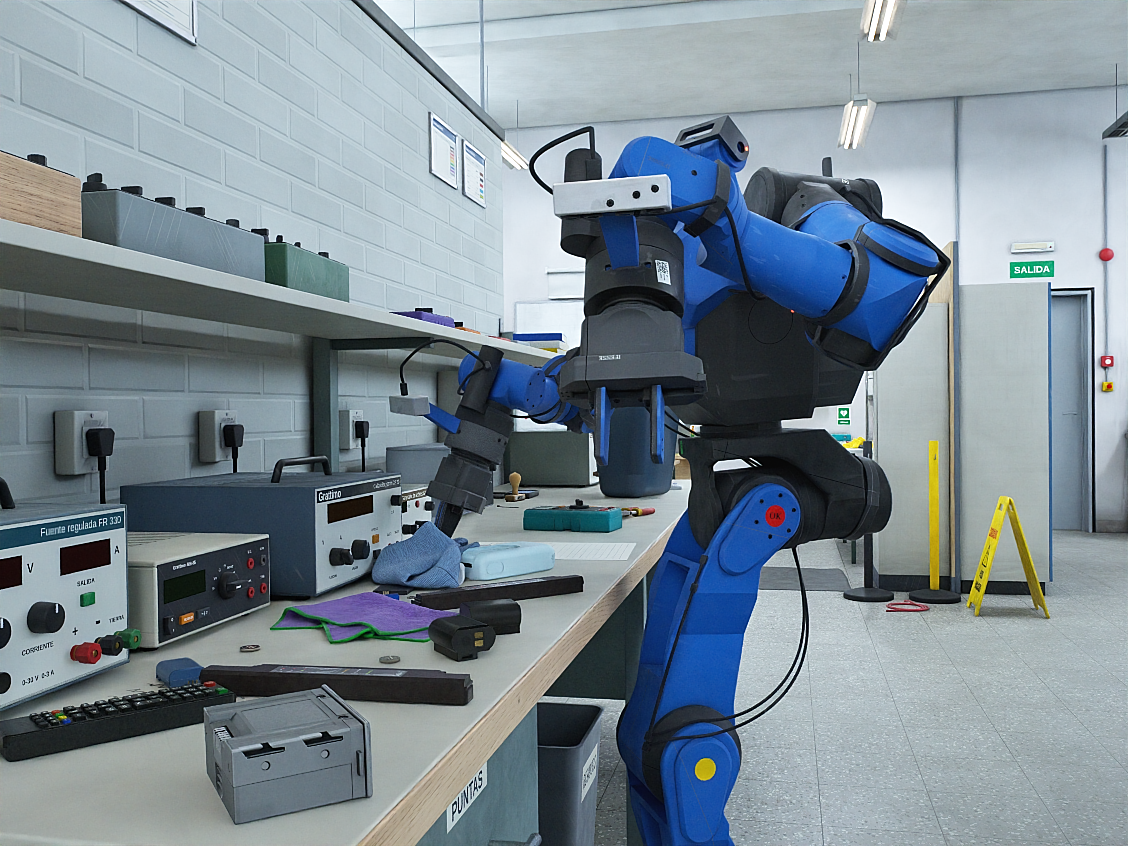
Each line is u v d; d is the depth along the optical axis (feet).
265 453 6.444
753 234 3.024
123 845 1.873
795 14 21.674
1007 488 19.195
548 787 7.276
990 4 21.251
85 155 4.808
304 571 4.244
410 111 8.994
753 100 29.191
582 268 31.129
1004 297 19.156
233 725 2.136
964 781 9.679
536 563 4.962
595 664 9.819
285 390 6.708
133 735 2.484
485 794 3.001
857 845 8.290
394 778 2.192
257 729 2.062
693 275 4.364
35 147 4.487
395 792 2.111
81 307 4.772
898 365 19.636
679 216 2.924
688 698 4.574
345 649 3.396
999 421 19.207
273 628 3.711
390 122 8.535
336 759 2.041
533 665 3.182
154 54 5.341
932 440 19.526
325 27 7.338
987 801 9.183
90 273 3.655
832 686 13.034
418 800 2.148
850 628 16.451
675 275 2.856
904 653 14.740
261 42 6.437
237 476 5.020
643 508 8.157
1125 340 28.244
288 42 6.788
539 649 3.365
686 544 4.983
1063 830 8.538
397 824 2.032
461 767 2.431
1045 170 28.609
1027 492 19.122
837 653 14.784
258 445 6.360
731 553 4.487
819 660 14.386
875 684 13.106
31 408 4.451
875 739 10.933
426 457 7.292
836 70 26.677
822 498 4.734
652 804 4.718
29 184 3.326
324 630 3.697
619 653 9.768
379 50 8.315
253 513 4.289
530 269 31.769
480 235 11.029
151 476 5.287
